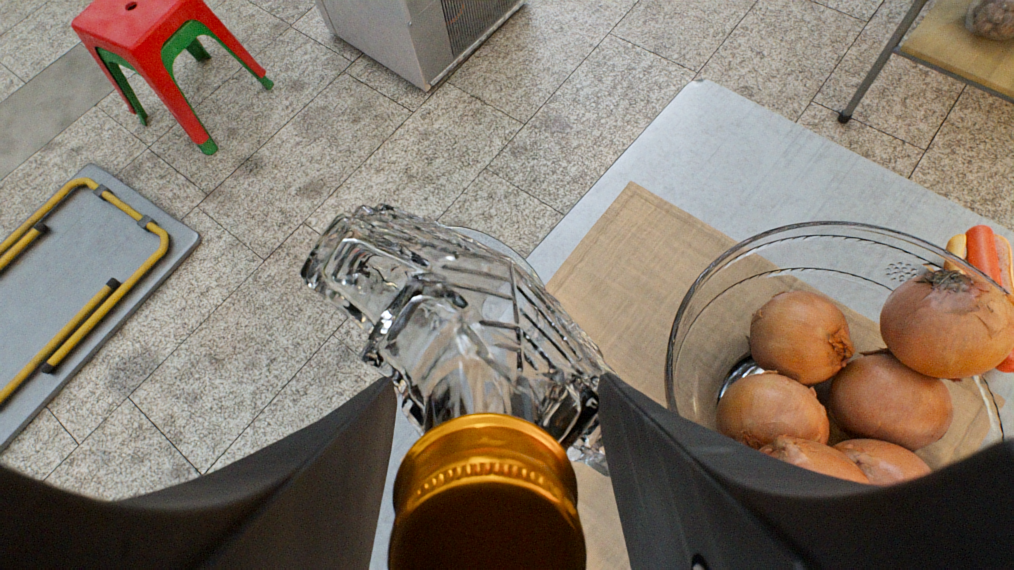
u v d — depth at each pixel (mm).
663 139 605
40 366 1406
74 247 1550
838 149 578
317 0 1710
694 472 83
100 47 1453
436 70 1641
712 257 541
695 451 87
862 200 551
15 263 1548
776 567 61
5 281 1526
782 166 576
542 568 82
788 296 436
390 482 485
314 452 91
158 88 1474
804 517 57
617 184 588
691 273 536
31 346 1433
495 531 80
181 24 1458
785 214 553
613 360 509
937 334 361
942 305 363
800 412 388
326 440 96
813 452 348
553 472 87
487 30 1714
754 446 394
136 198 1600
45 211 1594
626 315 526
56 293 1493
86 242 1553
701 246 547
